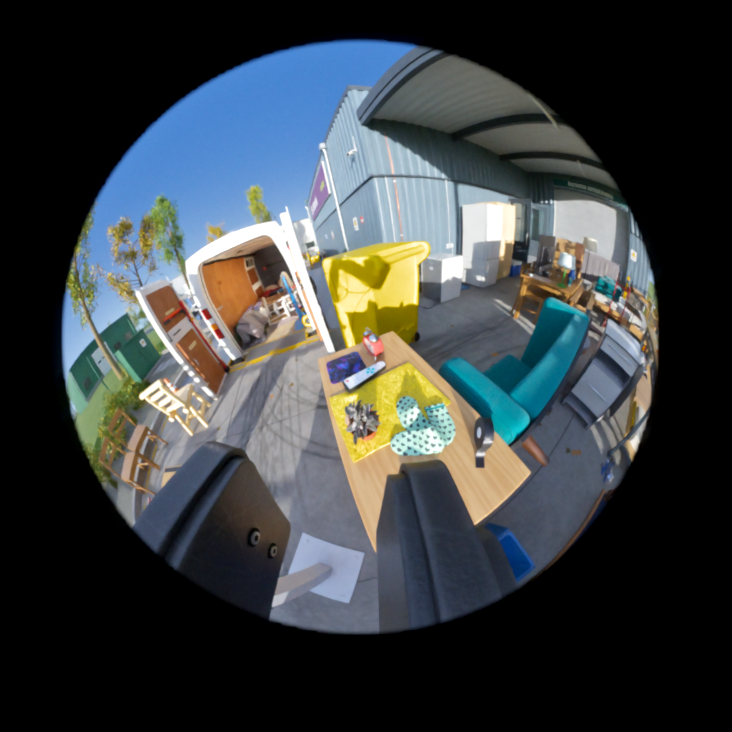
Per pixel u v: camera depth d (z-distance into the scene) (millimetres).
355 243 4053
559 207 2342
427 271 2995
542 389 436
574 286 1235
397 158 1997
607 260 1326
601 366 510
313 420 1514
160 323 1232
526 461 744
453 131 1667
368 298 1281
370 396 558
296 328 3275
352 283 1294
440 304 2951
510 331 1931
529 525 353
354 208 3222
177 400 1242
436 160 2109
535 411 389
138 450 738
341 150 2437
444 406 460
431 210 2681
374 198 2346
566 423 768
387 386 579
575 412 779
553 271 1740
